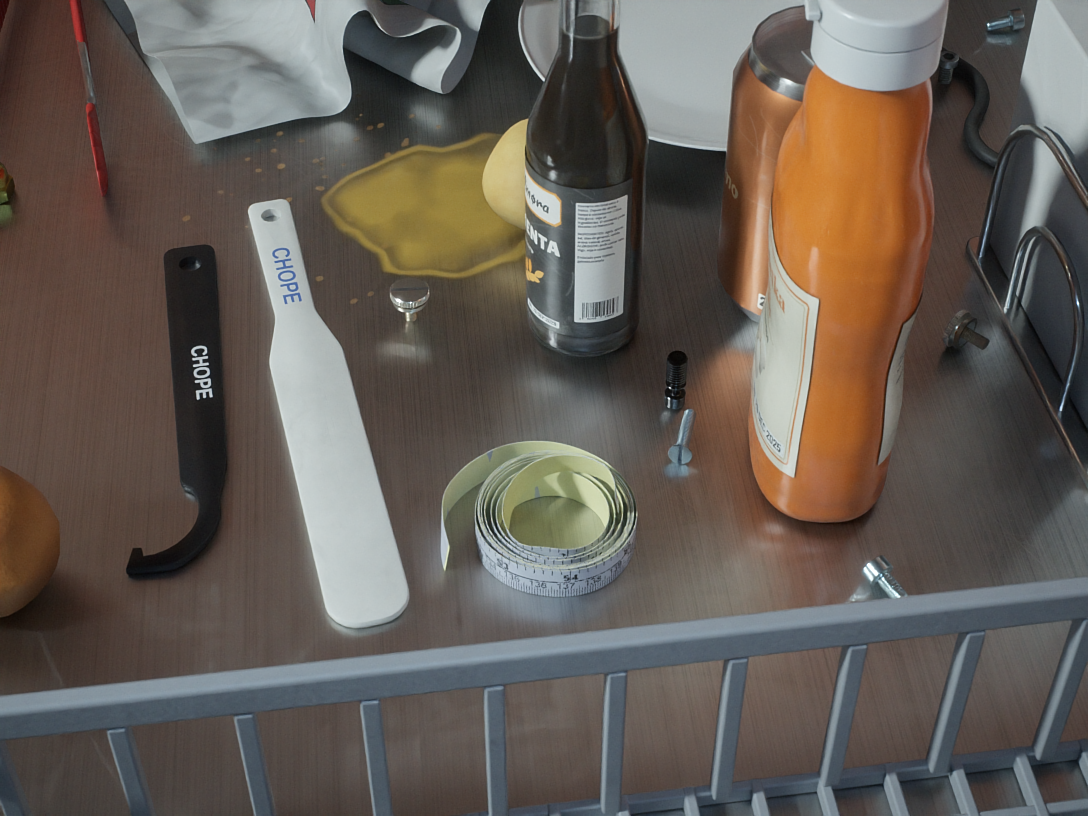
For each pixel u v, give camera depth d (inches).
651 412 28.41
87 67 33.39
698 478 27.45
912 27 21.65
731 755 22.52
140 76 34.61
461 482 26.98
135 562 26.11
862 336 24.02
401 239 31.22
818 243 23.21
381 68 34.78
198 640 25.34
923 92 22.71
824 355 24.42
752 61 26.96
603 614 25.66
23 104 34.00
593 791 23.65
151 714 20.35
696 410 28.44
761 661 25.09
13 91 34.28
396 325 29.79
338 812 23.43
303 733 24.27
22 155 32.93
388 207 31.82
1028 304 29.56
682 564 26.29
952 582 26.06
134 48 35.25
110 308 30.08
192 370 28.84
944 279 30.57
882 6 21.81
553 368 29.09
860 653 21.38
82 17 34.61
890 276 23.29
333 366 28.90
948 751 23.15
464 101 34.04
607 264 27.81
